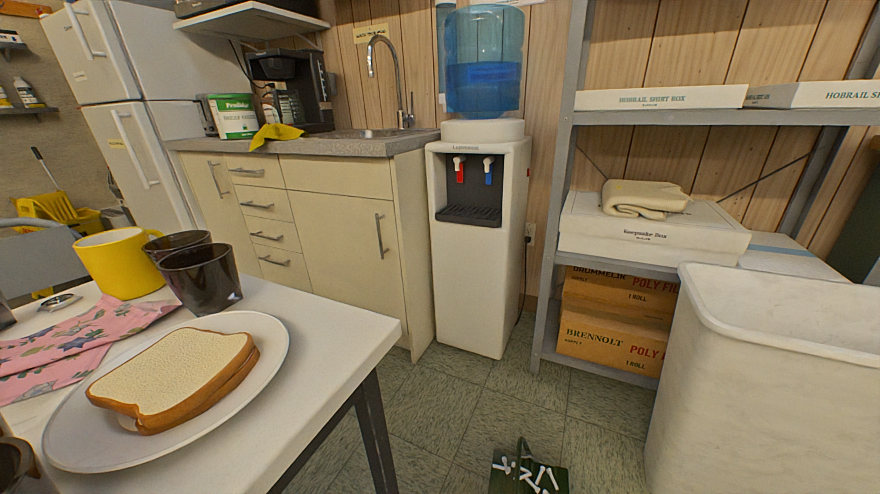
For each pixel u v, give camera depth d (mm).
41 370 334
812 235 999
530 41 1120
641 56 1005
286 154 1110
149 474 235
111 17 1177
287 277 1437
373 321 402
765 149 966
